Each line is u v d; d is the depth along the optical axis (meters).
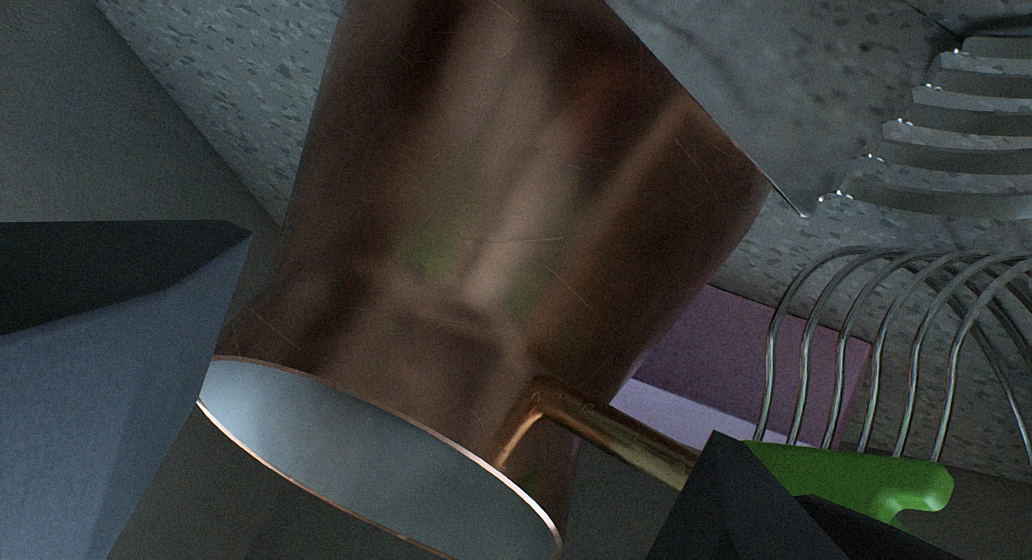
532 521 0.353
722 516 0.074
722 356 0.416
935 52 0.303
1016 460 0.435
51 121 0.434
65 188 0.441
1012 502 0.447
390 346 0.306
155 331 0.073
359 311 0.311
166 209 0.472
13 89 0.422
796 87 0.292
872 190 0.284
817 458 0.314
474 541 0.362
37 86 0.428
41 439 0.066
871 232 0.373
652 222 0.326
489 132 0.318
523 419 0.312
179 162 0.473
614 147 0.320
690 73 0.286
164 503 0.490
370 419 0.367
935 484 0.297
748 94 0.289
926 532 0.452
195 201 0.481
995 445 0.433
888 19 0.301
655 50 0.285
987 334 0.389
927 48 0.303
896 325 0.403
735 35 0.291
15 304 0.062
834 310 0.409
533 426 0.314
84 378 0.068
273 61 0.420
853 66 0.297
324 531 0.517
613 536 0.483
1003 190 0.339
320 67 0.413
